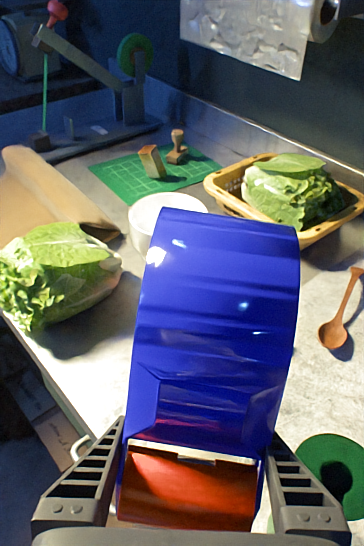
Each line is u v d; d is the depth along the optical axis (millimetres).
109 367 595
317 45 811
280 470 227
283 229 259
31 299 585
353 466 369
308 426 533
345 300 663
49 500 201
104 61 1357
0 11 1781
